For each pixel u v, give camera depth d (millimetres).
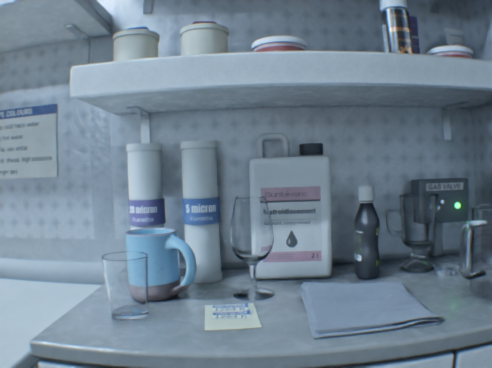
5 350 445
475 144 831
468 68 588
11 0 573
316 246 718
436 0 833
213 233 732
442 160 841
